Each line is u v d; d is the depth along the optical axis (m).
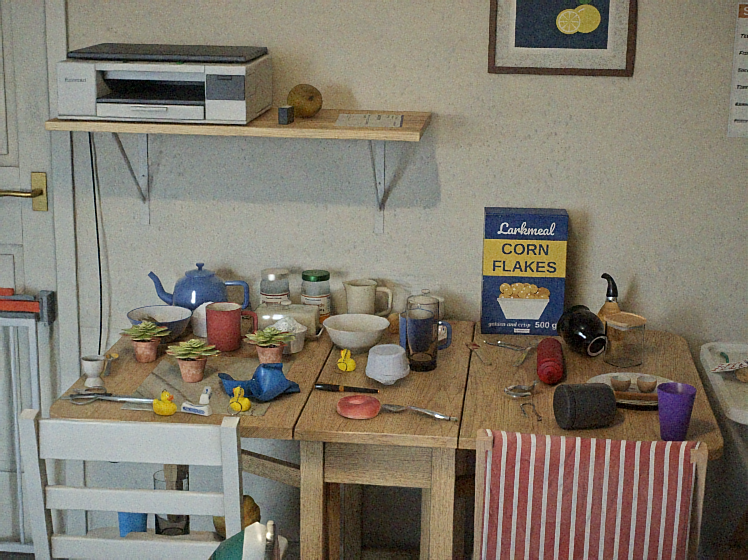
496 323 3.214
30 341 3.479
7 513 3.726
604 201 3.254
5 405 3.653
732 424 3.351
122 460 2.308
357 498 3.375
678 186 3.226
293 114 3.029
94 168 3.375
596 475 2.216
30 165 3.478
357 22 3.217
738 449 3.365
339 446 2.655
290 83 3.269
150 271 3.424
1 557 3.714
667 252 3.266
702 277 3.272
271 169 3.326
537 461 2.222
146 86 3.218
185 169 3.350
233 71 2.935
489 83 3.217
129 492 2.344
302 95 3.065
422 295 3.258
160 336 3.085
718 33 3.131
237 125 2.974
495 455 2.226
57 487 2.356
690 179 3.218
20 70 3.421
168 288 3.429
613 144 3.219
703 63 3.151
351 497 3.376
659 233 3.258
